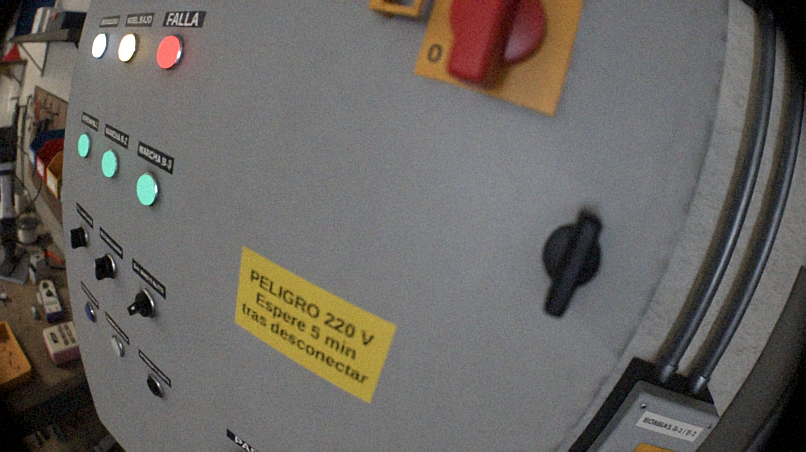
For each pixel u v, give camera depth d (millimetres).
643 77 140
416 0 159
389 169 195
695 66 127
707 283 324
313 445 256
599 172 157
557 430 182
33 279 837
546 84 158
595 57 147
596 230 138
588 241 140
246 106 224
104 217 327
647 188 148
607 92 148
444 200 187
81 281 392
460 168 181
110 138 301
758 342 323
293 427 260
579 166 160
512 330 184
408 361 210
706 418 294
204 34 231
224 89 230
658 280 152
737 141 313
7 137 784
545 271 166
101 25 297
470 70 133
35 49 1101
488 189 178
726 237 308
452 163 182
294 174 218
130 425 428
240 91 225
